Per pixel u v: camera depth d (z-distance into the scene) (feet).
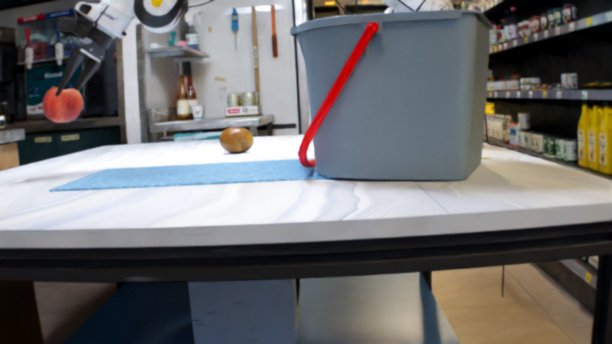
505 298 8.907
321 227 2.338
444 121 3.129
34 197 3.363
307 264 2.392
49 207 2.966
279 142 6.831
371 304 6.869
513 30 12.286
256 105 10.253
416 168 3.221
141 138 8.660
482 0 14.536
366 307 6.778
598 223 2.337
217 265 2.432
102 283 10.854
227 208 2.722
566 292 8.830
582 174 3.195
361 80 3.256
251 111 9.956
